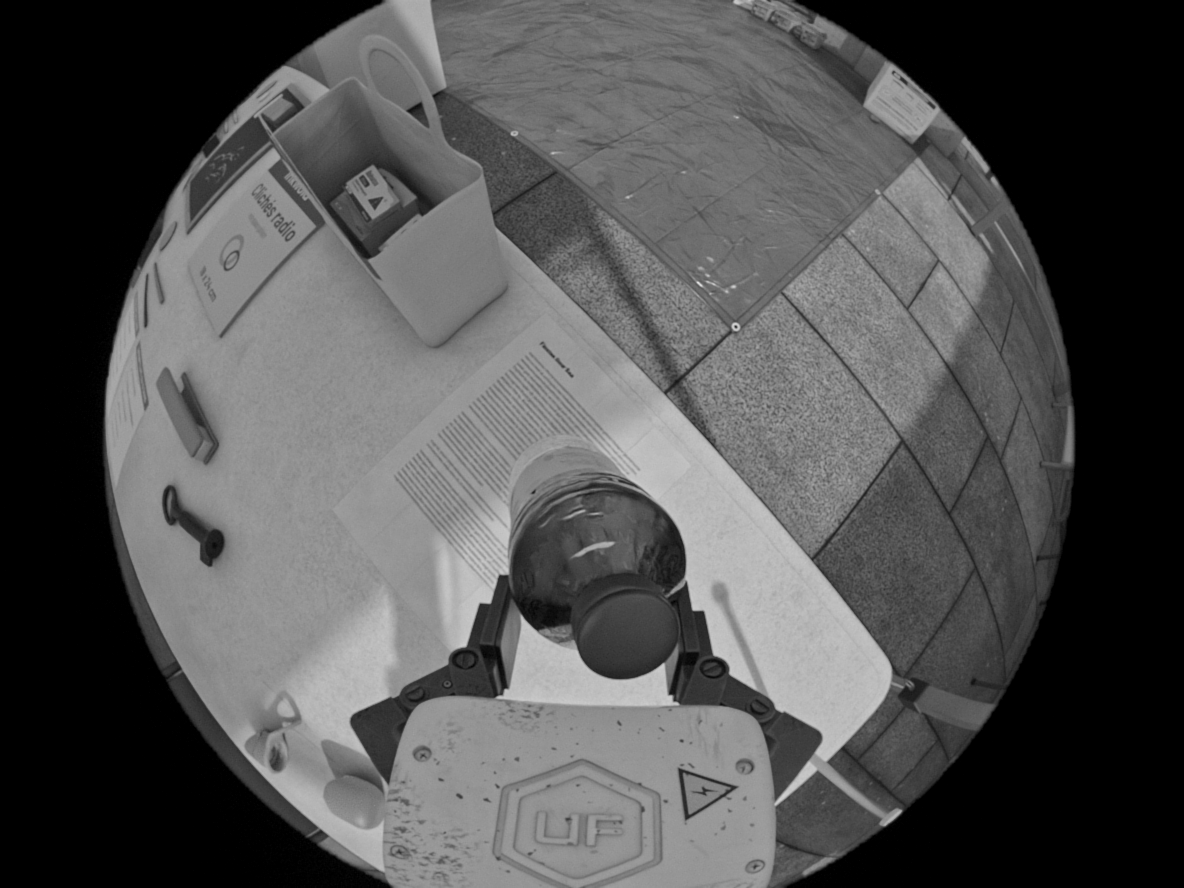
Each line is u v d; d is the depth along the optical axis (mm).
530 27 1445
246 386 446
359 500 438
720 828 78
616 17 1485
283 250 463
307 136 336
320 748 393
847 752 1116
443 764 95
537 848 74
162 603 395
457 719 108
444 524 440
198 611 403
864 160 1423
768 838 73
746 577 448
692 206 1320
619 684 428
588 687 426
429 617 427
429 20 923
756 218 1329
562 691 424
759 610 444
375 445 447
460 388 459
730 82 1435
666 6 1534
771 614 444
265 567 421
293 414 446
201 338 450
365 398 453
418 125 301
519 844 75
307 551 427
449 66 1384
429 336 429
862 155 1427
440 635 425
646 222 1302
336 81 928
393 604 426
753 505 459
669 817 82
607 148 1336
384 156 455
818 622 445
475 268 391
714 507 456
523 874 65
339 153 397
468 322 469
